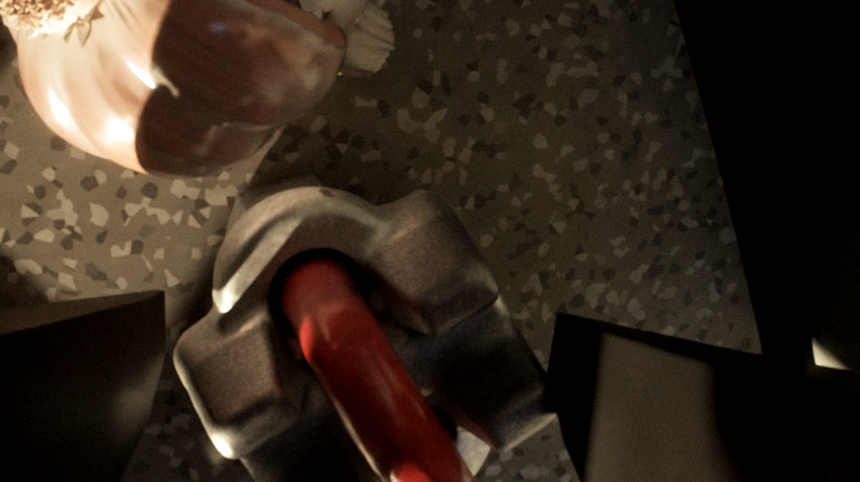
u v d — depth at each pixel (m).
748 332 0.193
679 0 0.194
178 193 0.150
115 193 0.147
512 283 0.173
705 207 0.181
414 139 0.159
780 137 0.180
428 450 0.111
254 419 0.120
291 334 0.137
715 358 0.096
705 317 0.189
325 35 0.105
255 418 0.120
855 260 0.173
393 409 0.110
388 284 0.128
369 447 0.111
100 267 0.150
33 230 0.145
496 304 0.143
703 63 0.197
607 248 0.177
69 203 0.145
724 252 0.185
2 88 0.137
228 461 0.167
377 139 0.158
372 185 0.160
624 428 0.111
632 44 0.166
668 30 0.167
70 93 0.103
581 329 0.125
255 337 0.130
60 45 0.103
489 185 0.166
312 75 0.105
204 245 0.154
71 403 0.097
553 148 0.167
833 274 0.183
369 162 0.158
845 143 0.160
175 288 0.155
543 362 0.180
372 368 0.112
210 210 0.153
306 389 0.135
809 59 0.159
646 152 0.173
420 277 0.126
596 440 0.119
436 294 0.123
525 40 0.160
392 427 0.110
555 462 0.188
